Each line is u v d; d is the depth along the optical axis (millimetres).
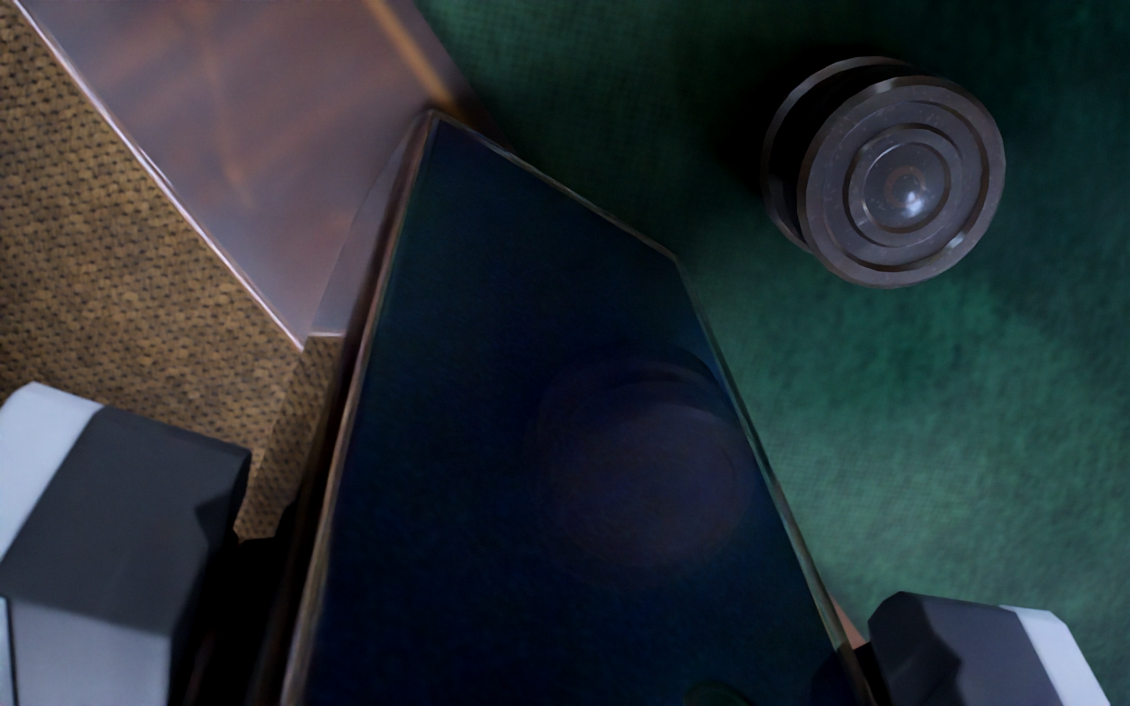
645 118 125
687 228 133
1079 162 141
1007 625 66
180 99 112
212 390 901
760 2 121
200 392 899
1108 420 165
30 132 761
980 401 157
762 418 149
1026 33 130
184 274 846
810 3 123
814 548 163
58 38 105
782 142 122
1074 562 180
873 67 118
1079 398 161
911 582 172
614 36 120
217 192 118
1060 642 66
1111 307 154
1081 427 164
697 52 123
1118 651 197
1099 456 169
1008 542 173
